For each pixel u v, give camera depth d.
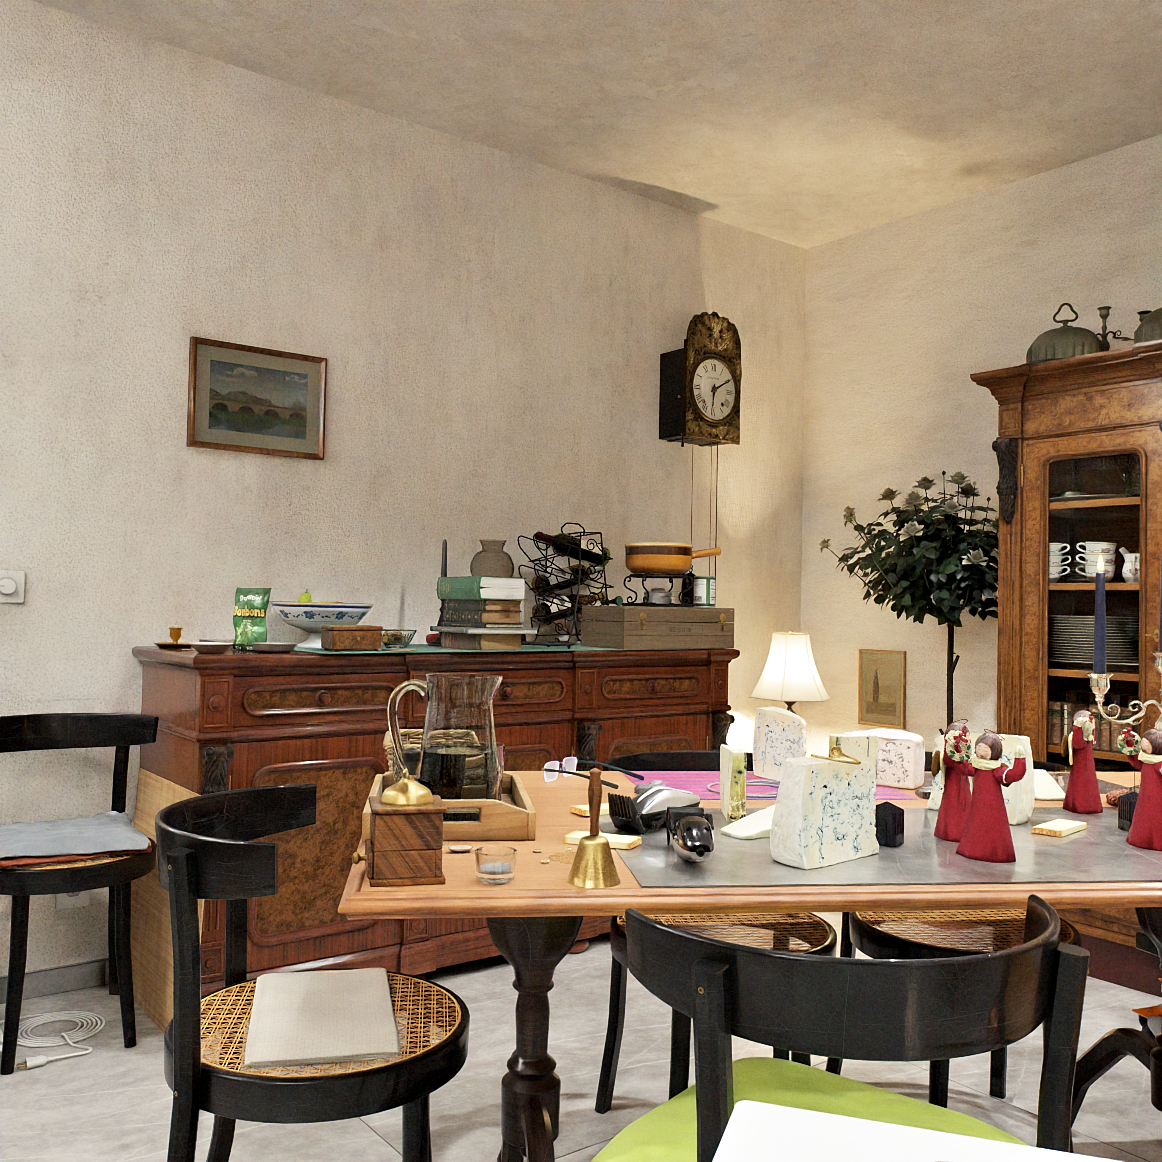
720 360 4.250
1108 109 3.435
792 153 3.814
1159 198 3.602
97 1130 2.196
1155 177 3.615
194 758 2.691
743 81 3.301
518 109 3.518
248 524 3.280
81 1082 2.411
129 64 3.084
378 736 2.978
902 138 3.675
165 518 3.133
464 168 3.752
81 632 2.993
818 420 4.730
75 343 2.991
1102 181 3.758
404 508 3.600
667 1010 2.913
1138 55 3.101
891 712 4.365
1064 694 3.591
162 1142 2.153
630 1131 1.241
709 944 1.029
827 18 2.940
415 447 3.627
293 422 3.354
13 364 2.897
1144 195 3.642
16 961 2.471
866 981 0.977
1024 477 3.466
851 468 4.579
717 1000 0.999
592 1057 2.600
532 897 1.224
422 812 1.247
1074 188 3.838
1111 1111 2.371
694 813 1.430
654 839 1.507
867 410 4.522
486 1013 2.865
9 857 2.488
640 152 3.831
